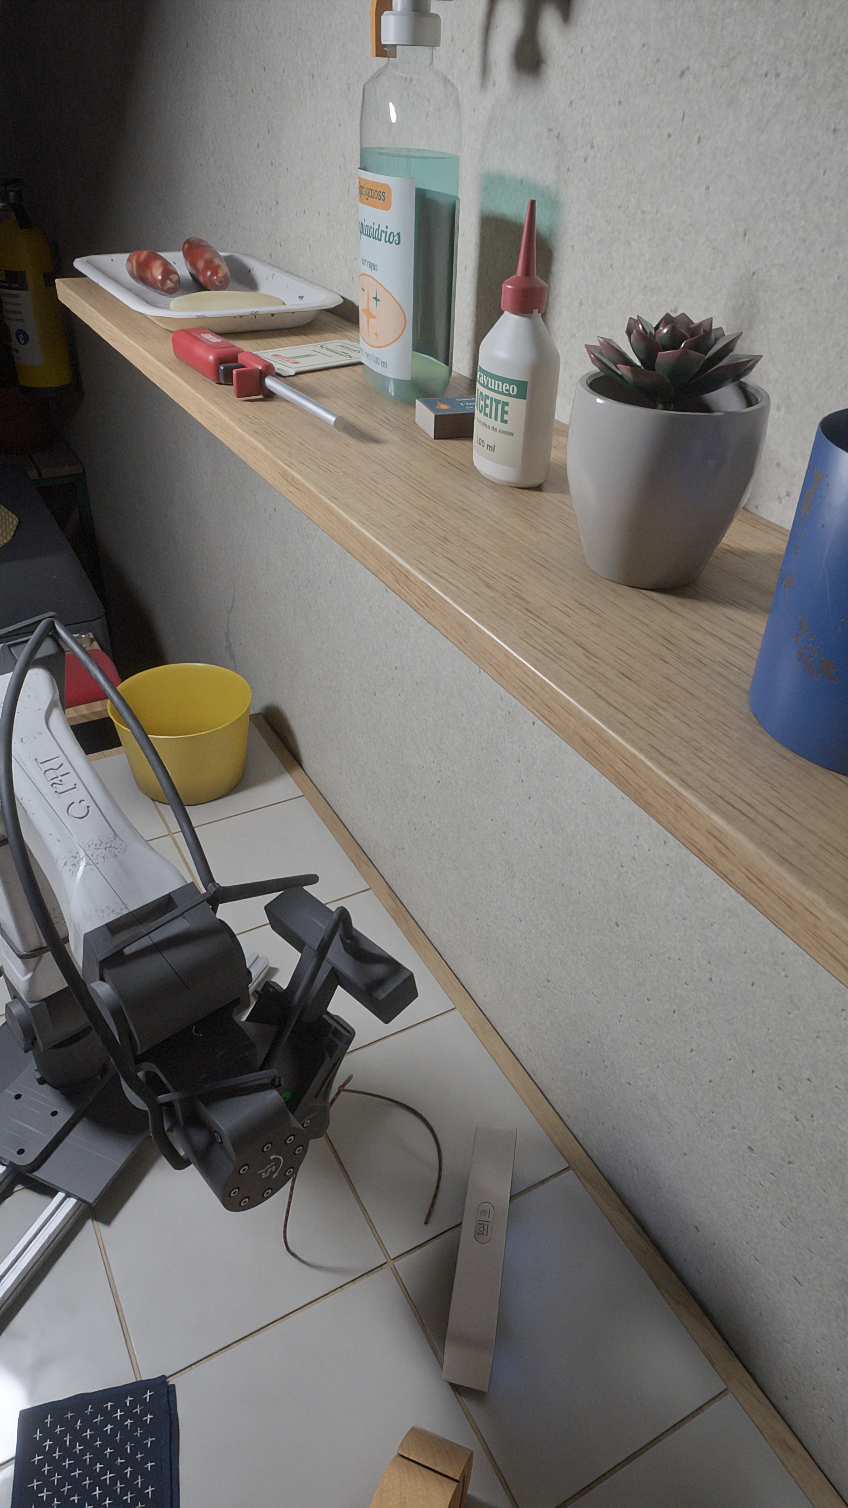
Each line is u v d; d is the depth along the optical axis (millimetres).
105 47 1298
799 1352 672
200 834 1206
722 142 473
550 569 443
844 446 328
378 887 1142
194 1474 659
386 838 1127
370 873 1161
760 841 289
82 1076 854
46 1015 768
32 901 492
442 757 936
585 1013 816
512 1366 721
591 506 412
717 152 477
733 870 297
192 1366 716
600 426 390
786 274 461
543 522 490
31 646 584
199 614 1641
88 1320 737
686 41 477
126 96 1273
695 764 320
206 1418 687
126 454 1822
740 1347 737
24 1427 675
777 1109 625
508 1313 752
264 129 928
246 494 1257
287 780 1303
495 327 505
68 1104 847
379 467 549
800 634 312
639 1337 741
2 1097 851
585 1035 826
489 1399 703
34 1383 701
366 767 1125
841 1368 636
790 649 318
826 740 316
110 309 869
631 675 367
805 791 310
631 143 525
